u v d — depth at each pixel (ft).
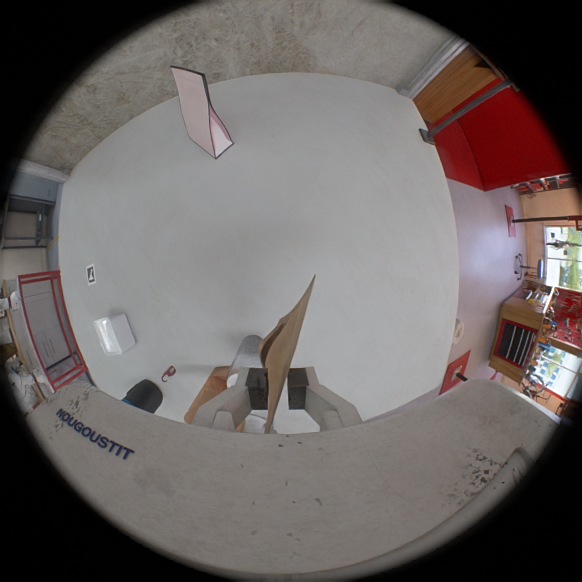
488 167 3.049
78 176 0.801
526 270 5.039
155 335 1.241
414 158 1.176
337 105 1.043
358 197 1.209
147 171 1.004
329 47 0.557
